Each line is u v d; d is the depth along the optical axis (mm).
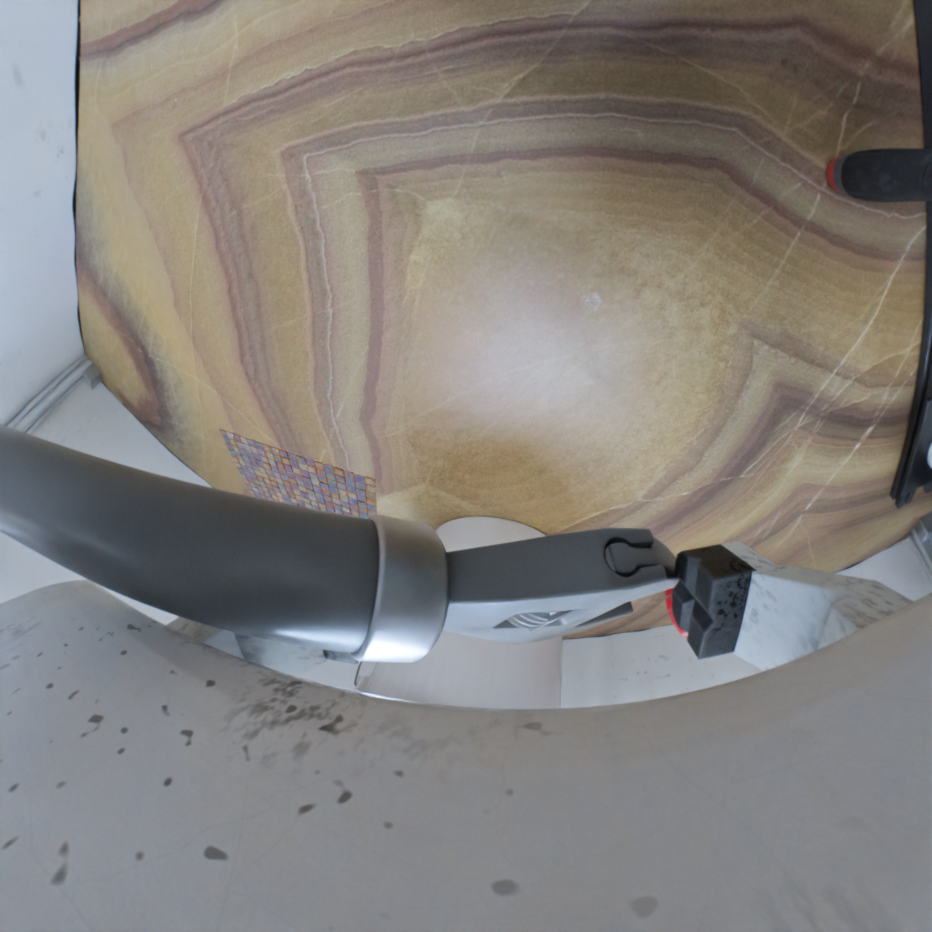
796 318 162
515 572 51
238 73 104
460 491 422
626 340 234
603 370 259
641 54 76
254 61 98
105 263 252
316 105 138
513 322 250
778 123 69
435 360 294
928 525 172
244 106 130
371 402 349
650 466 317
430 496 446
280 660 55
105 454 461
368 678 334
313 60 106
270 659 53
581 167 153
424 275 237
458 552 53
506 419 323
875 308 110
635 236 176
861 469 211
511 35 88
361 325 283
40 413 319
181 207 202
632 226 172
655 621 599
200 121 133
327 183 190
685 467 304
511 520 442
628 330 228
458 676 286
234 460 516
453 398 320
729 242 151
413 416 350
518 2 67
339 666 694
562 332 245
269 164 176
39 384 309
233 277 263
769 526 326
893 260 76
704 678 467
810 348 170
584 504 384
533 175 165
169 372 394
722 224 144
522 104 128
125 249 237
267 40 85
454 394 317
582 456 332
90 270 260
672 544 400
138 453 528
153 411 490
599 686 630
